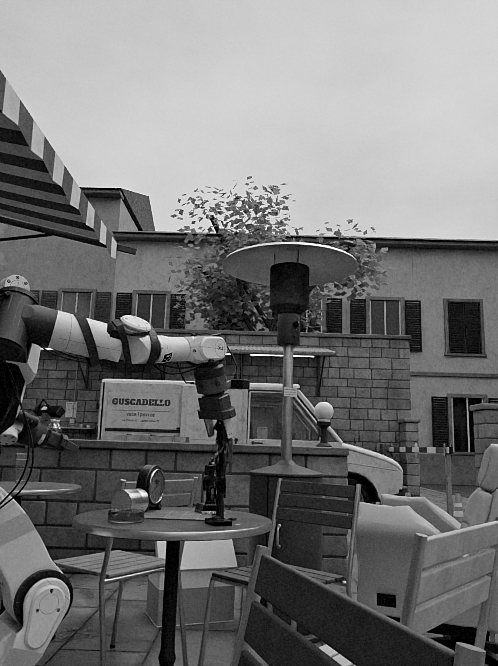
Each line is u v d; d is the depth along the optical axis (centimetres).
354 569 462.0
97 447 430.2
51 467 431.2
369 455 755.8
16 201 336.6
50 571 143.3
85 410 1151.0
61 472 430.0
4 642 136.4
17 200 334.2
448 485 734.1
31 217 362.9
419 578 97.5
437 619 107.0
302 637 64.1
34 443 183.2
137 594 364.9
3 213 371.0
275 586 73.2
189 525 159.9
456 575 112.0
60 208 329.9
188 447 429.2
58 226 367.0
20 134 247.2
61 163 265.1
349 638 55.1
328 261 343.6
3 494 138.2
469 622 235.0
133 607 335.6
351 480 753.6
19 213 361.2
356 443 1134.4
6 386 138.3
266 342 1173.8
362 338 1174.6
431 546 101.1
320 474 305.6
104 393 773.9
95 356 134.8
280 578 72.6
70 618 311.0
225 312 1524.6
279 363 1165.8
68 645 269.7
